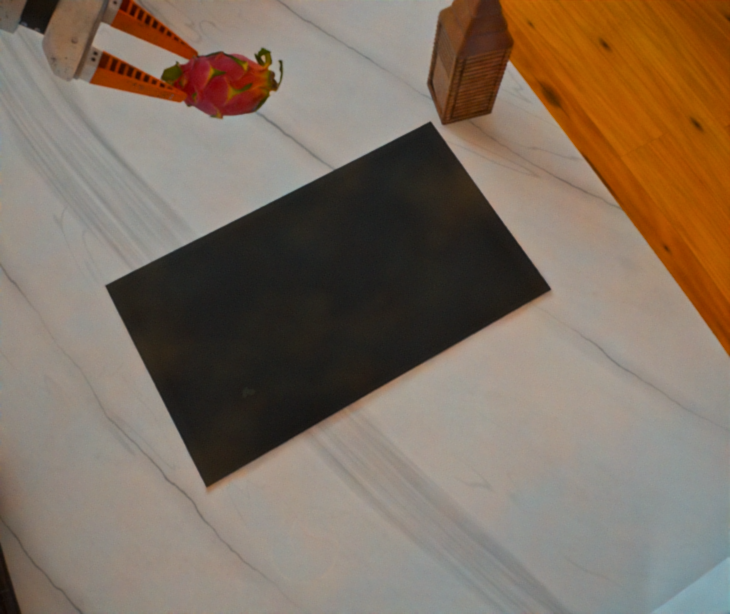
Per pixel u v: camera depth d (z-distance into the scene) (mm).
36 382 859
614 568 795
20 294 896
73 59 685
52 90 997
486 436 843
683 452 838
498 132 980
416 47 1025
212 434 838
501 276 907
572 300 900
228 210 937
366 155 963
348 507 815
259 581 788
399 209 937
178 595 782
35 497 814
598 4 2125
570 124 1980
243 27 1034
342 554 798
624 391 862
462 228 929
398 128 980
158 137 972
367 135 976
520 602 783
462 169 958
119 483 821
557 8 2116
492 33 828
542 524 810
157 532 804
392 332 881
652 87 2026
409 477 826
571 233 931
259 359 868
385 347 875
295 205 938
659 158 1948
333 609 779
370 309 891
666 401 858
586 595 785
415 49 1024
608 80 2031
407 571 793
